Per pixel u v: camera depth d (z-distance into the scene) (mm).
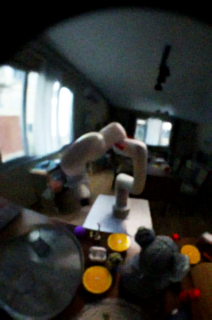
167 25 385
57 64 968
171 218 1743
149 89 2452
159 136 5743
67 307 138
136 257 243
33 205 1413
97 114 3485
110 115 5063
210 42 436
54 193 1509
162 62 1134
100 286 193
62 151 2098
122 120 5404
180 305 173
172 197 1474
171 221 1675
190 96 2283
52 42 483
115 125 382
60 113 1675
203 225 1614
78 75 1614
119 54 1038
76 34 481
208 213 1943
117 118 5358
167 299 193
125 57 1121
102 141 324
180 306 161
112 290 211
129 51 958
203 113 3336
